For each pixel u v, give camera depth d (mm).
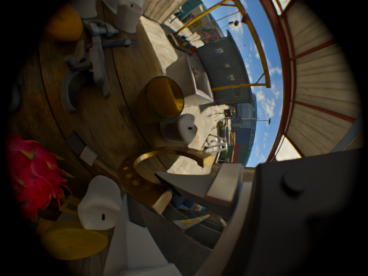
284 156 740
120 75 79
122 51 51
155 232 79
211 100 1086
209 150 3037
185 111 1697
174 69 705
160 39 713
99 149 69
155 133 174
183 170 1683
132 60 84
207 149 2838
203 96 830
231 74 2476
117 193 65
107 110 78
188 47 1354
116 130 99
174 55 1230
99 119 67
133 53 75
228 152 3505
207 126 2783
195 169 2145
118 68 67
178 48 1275
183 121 153
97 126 65
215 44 1554
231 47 1292
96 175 54
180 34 1228
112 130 92
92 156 51
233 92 3101
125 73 86
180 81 724
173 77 762
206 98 923
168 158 207
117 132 101
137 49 77
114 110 91
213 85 3538
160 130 186
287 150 644
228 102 3611
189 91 709
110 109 83
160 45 799
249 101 2669
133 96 119
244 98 2888
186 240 57
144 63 113
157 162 178
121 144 108
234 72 2292
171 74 763
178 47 1180
